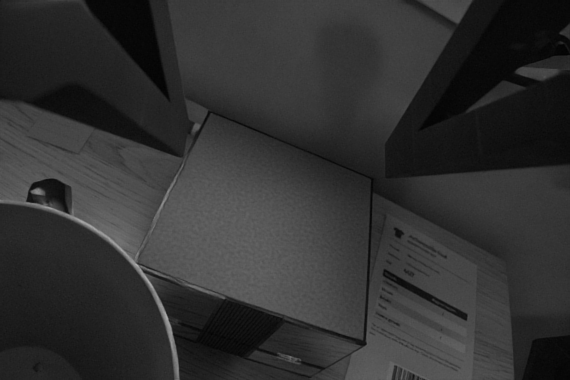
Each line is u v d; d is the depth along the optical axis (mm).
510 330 440
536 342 431
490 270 491
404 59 386
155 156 406
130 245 337
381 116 439
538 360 414
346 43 392
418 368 364
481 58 75
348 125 460
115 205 354
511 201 465
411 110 97
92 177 362
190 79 475
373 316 383
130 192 369
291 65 427
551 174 422
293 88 446
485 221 498
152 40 74
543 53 212
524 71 248
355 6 364
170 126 88
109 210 349
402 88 409
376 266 423
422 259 456
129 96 64
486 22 70
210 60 449
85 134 387
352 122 455
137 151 401
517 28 69
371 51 391
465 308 434
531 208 463
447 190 482
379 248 441
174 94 89
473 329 418
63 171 354
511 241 509
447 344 394
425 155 88
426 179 480
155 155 406
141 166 392
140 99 69
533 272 536
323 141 485
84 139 383
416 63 386
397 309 399
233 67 448
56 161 357
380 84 413
